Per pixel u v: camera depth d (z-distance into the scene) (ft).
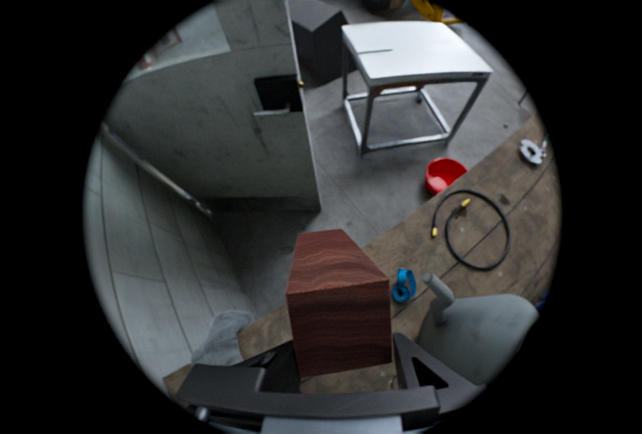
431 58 4.048
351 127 6.748
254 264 5.190
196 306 2.757
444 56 4.076
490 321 0.913
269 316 1.607
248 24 1.683
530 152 2.047
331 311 0.321
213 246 4.724
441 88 7.315
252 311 4.549
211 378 0.217
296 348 0.324
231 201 5.169
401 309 1.562
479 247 1.695
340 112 7.057
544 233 1.679
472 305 1.076
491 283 1.570
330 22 5.798
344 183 5.932
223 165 3.773
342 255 0.461
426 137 5.937
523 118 6.586
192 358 1.475
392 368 1.402
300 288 0.324
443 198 1.867
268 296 4.864
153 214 3.055
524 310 0.868
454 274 1.628
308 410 0.176
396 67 3.945
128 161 3.077
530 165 1.980
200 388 0.204
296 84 2.202
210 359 1.413
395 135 6.500
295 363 0.329
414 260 1.700
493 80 7.493
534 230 1.703
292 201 5.108
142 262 2.236
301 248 0.558
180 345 2.018
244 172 3.984
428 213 1.852
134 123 2.712
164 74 2.070
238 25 1.683
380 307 0.326
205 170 3.919
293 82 2.179
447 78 4.042
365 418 0.166
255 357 0.300
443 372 0.257
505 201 1.838
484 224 1.771
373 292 0.322
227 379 0.216
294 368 0.320
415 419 0.164
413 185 5.755
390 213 5.475
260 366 0.290
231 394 0.197
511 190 1.881
